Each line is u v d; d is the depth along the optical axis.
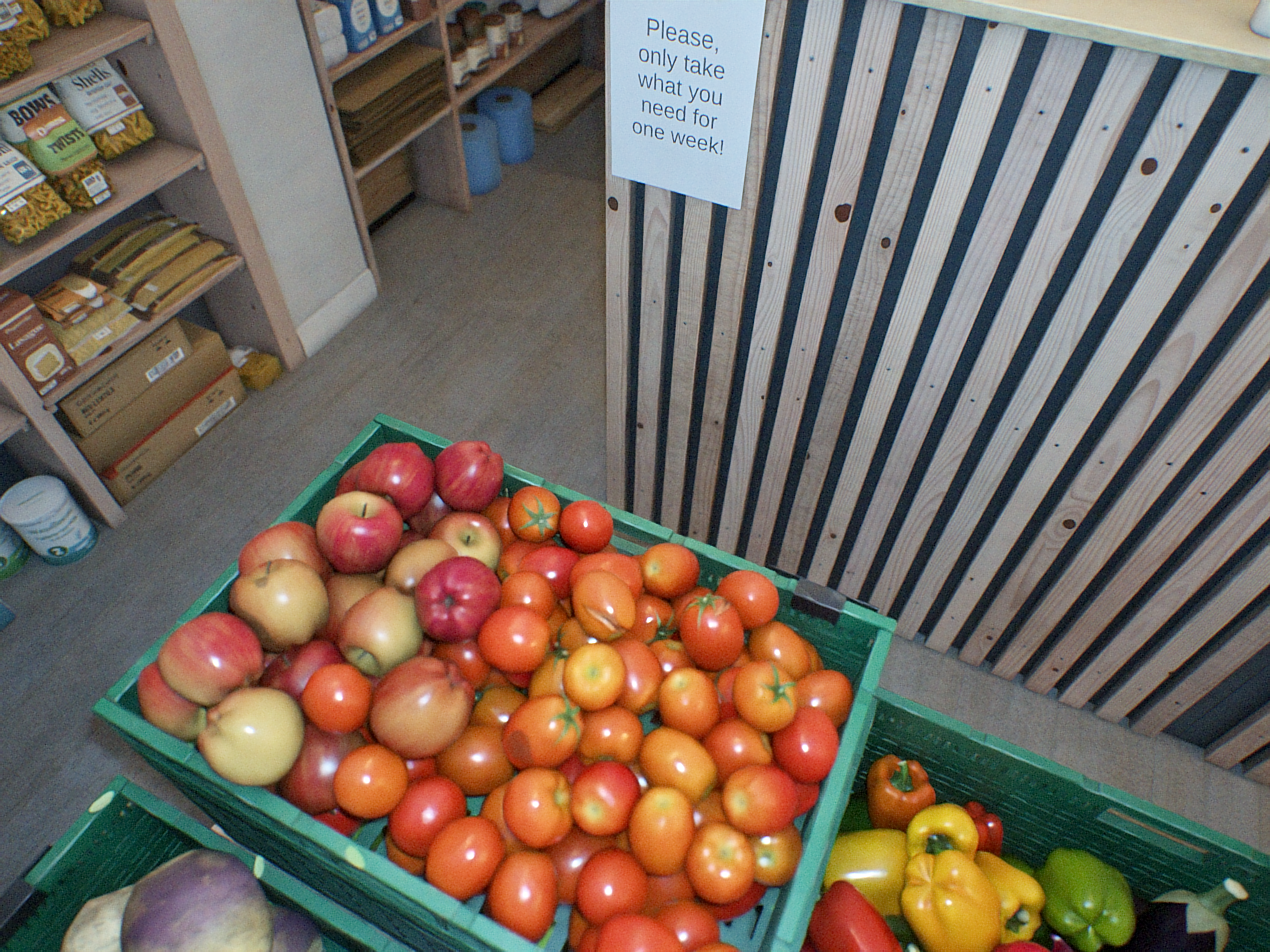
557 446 2.094
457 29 2.395
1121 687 1.560
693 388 1.526
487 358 2.299
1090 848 0.891
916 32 0.979
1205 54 0.838
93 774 1.539
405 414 2.153
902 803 0.885
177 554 1.857
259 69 1.825
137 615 1.755
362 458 0.926
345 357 2.287
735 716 0.733
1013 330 1.157
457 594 0.707
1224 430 1.148
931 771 0.927
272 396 2.183
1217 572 1.316
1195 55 0.842
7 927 0.719
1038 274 1.086
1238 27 0.862
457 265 2.569
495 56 2.635
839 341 1.301
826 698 0.745
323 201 2.141
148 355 1.854
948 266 1.163
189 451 2.053
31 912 0.738
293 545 0.772
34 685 1.649
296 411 2.150
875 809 0.907
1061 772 0.824
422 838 0.662
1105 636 1.524
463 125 2.756
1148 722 1.593
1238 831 1.524
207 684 0.663
